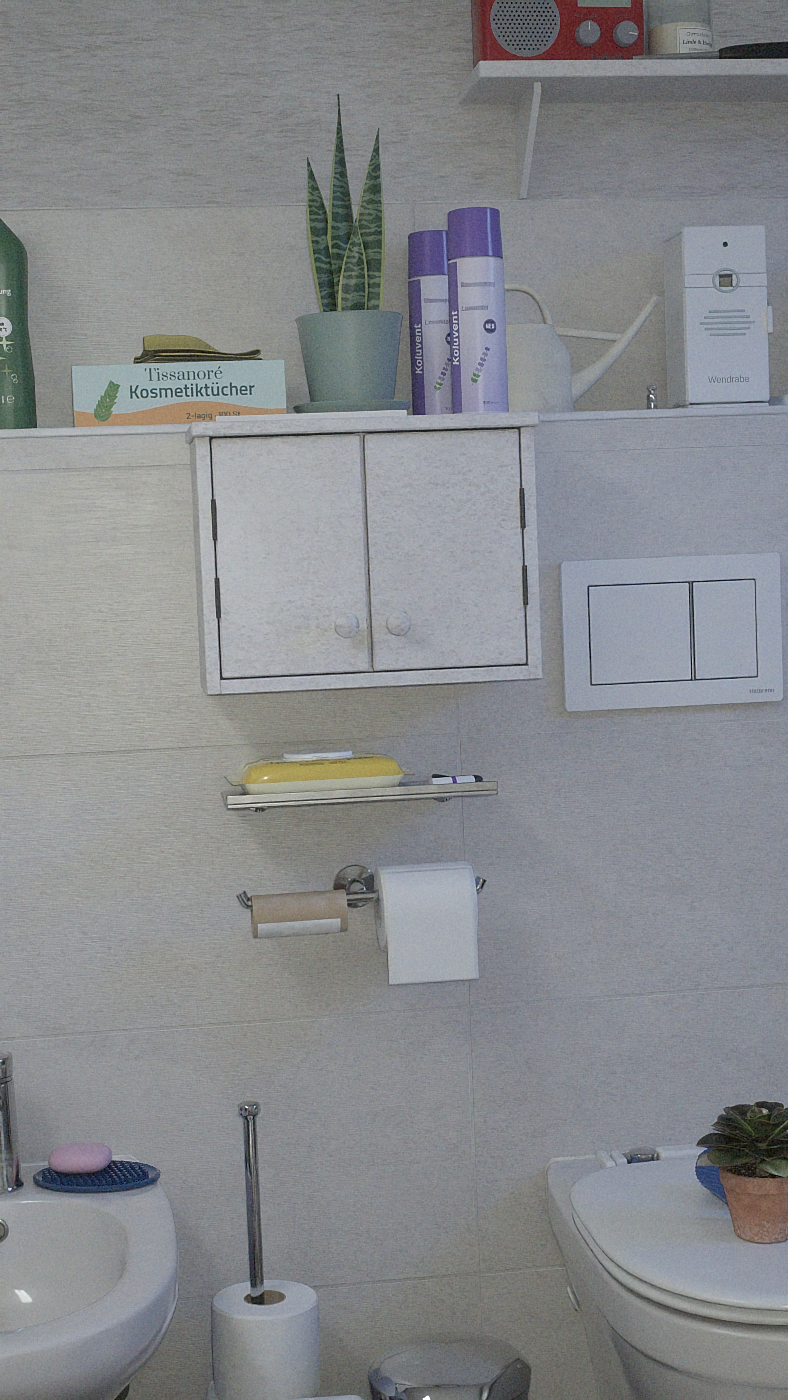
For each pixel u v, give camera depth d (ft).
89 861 7.099
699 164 7.879
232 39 7.604
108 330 7.581
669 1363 5.908
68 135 7.546
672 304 7.647
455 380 6.941
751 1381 5.755
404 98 7.706
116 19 7.541
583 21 7.458
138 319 7.594
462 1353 6.918
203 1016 7.191
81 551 7.024
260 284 7.647
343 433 6.735
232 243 7.622
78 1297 6.645
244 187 7.647
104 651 7.058
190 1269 7.246
